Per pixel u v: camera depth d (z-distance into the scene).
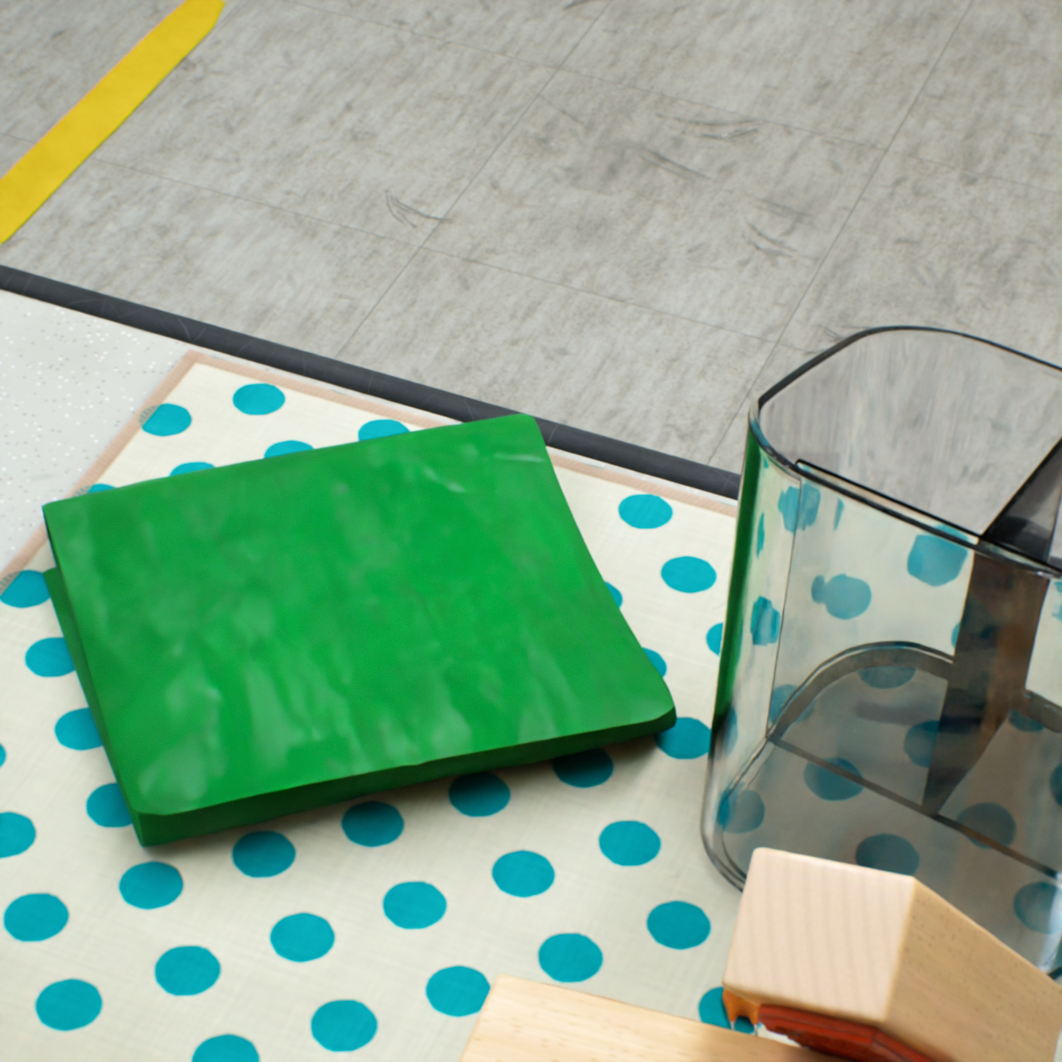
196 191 2.301
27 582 0.663
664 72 2.473
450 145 2.369
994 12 2.577
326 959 0.579
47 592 0.661
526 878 0.598
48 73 2.429
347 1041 0.563
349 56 2.471
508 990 0.494
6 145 2.341
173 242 2.244
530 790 0.618
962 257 2.275
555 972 0.579
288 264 2.228
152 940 0.581
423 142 2.371
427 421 0.716
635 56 2.491
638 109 2.425
